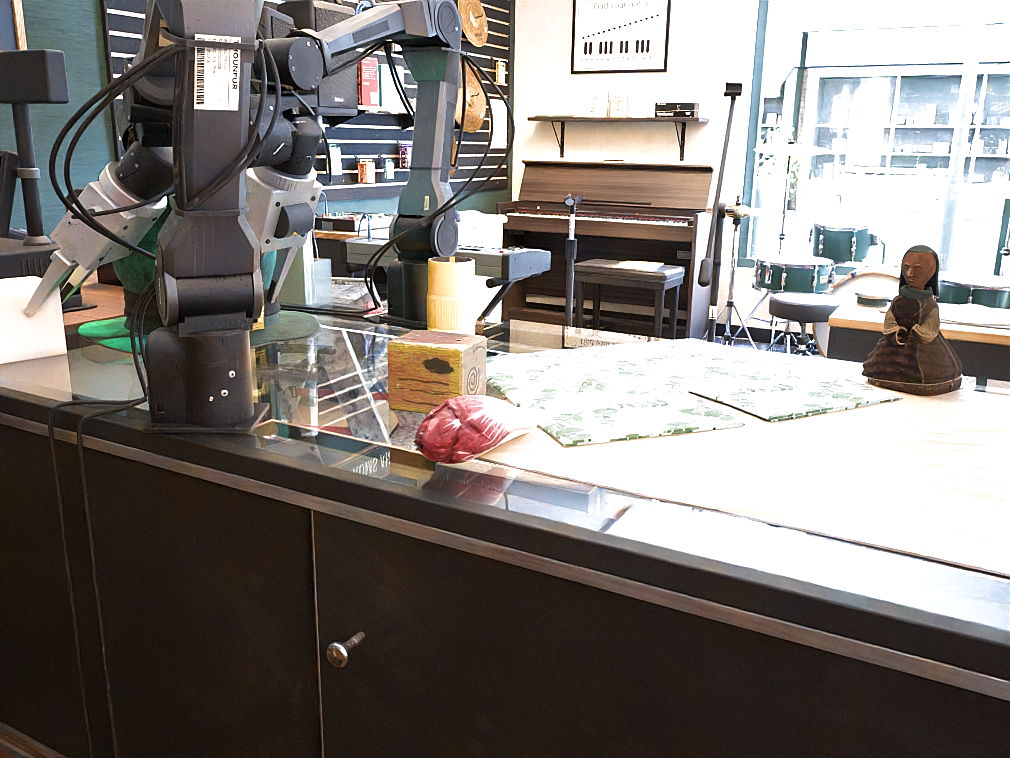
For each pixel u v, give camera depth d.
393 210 4.944
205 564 0.839
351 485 0.688
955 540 0.581
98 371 1.248
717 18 5.206
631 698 0.610
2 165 1.247
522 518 0.625
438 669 0.694
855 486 0.670
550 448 0.742
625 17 5.464
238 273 0.756
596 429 0.778
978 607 0.514
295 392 2.873
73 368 1.212
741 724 0.572
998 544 0.576
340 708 0.761
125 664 0.944
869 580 0.544
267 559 0.794
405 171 4.961
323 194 4.046
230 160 0.693
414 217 1.222
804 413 0.840
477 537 0.638
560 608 0.623
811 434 0.790
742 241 5.511
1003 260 4.385
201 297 0.745
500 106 5.770
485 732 0.684
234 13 0.636
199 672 0.882
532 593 0.632
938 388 0.916
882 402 0.891
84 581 0.947
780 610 0.535
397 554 0.688
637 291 5.769
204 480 0.813
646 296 5.746
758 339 5.493
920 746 0.517
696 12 5.257
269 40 0.953
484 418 0.691
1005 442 0.777
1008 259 4.745
